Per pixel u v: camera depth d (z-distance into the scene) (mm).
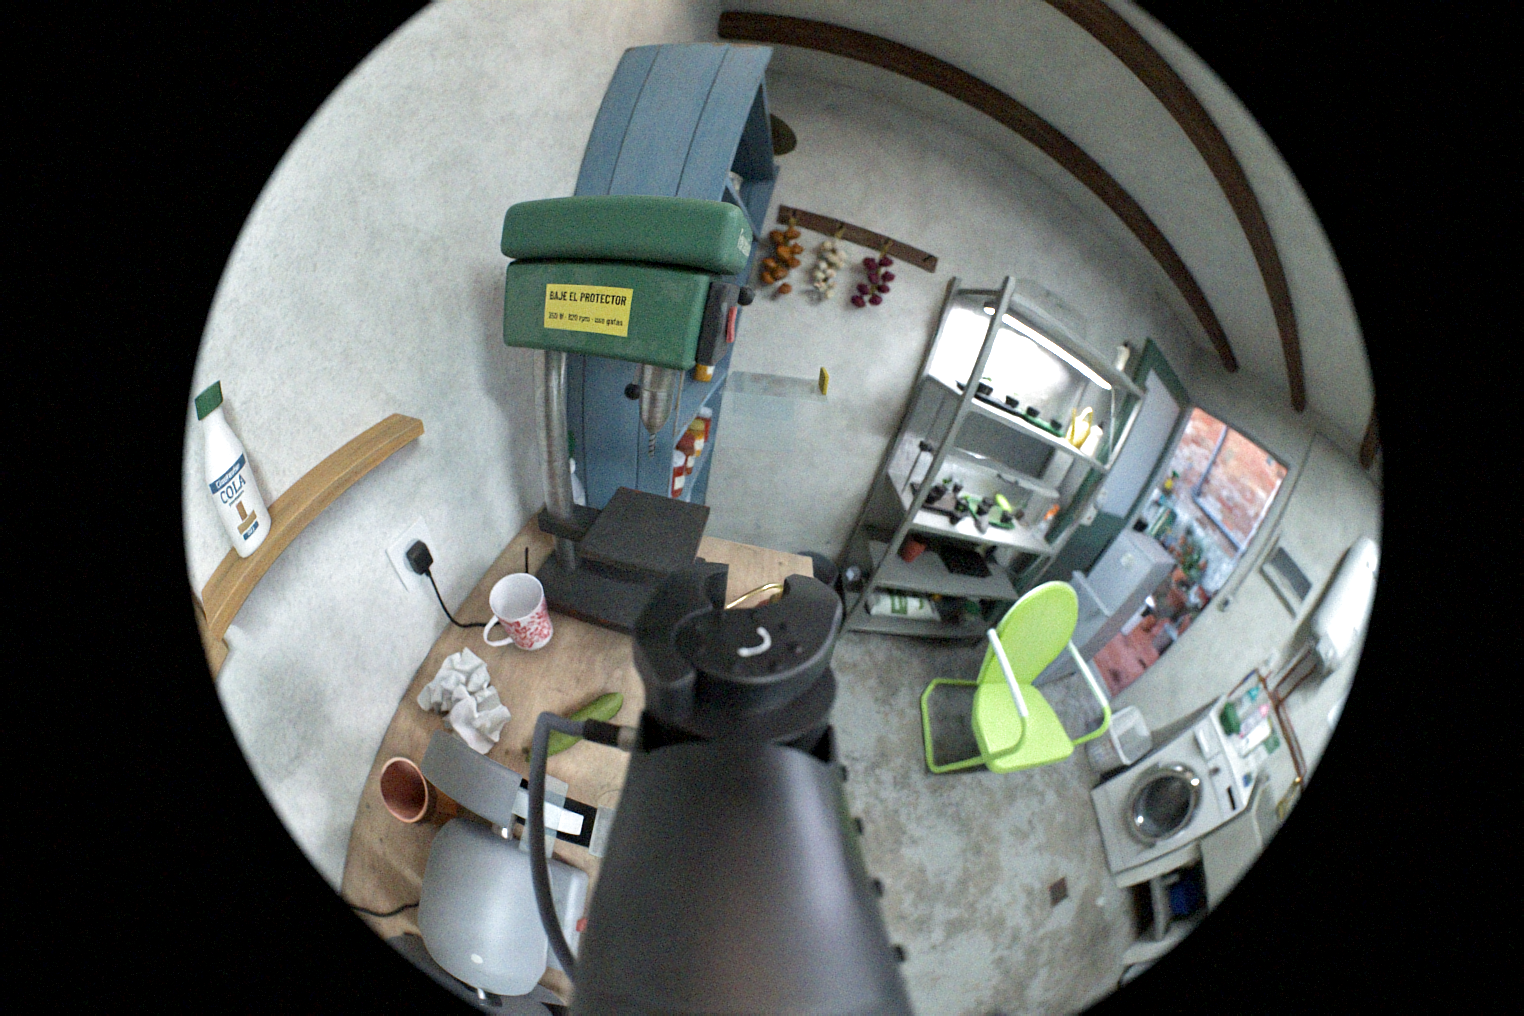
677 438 746
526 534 595
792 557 774
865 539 1683
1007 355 1272
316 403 106
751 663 89
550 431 394
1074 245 953
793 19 332
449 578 382
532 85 151
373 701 166
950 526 1299
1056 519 1790
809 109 776
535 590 439
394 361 211
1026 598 1098
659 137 369
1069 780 962
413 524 289
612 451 709
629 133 355
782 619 119
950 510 1358
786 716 84
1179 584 2599
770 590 674
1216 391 902
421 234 168
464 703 258
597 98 285
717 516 1786
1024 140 616
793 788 57
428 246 189
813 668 96
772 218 1052
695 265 272
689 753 63
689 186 431
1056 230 935
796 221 1045
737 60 276
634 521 498
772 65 620
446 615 369
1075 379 1291
